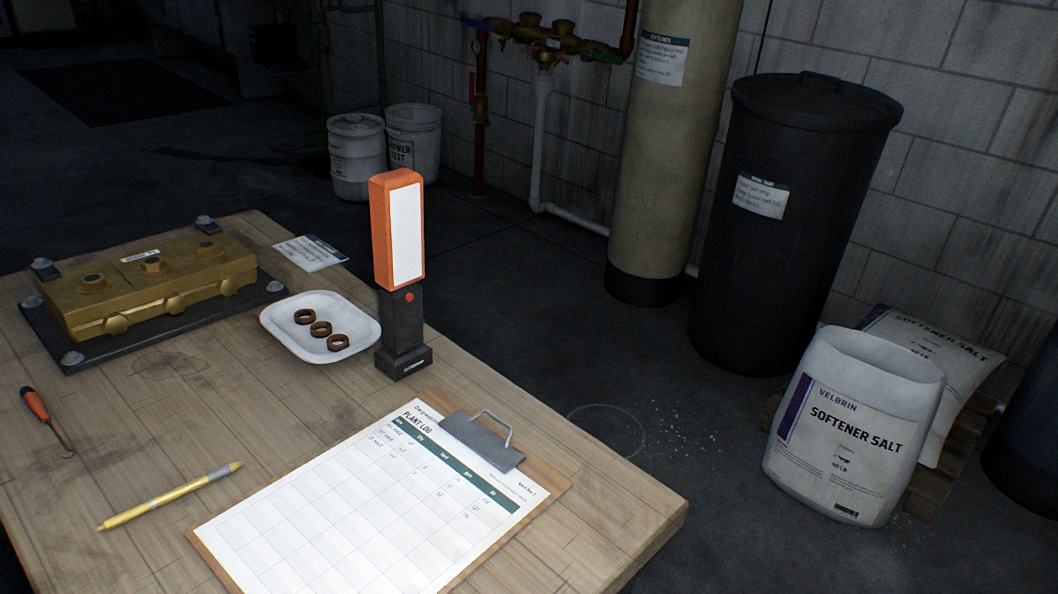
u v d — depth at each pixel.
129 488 0.681
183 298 0.916
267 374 0.848
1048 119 1.869
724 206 2.141
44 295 0.885
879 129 1.843
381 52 3.670
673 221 2.471
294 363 0.870
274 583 0.597
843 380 1.620
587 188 3.147
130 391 0.805
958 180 2.073
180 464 0.713
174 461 0.716
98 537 0.630
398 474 0.715
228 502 0.674
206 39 4.657
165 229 2.975
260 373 0.849
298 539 0.638
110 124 4.077
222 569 0.606
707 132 2.327
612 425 2.071
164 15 5.021
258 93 4.695
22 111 4.181
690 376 2.309
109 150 3.725
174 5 4.823
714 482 1.896
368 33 3.920
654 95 2.260
